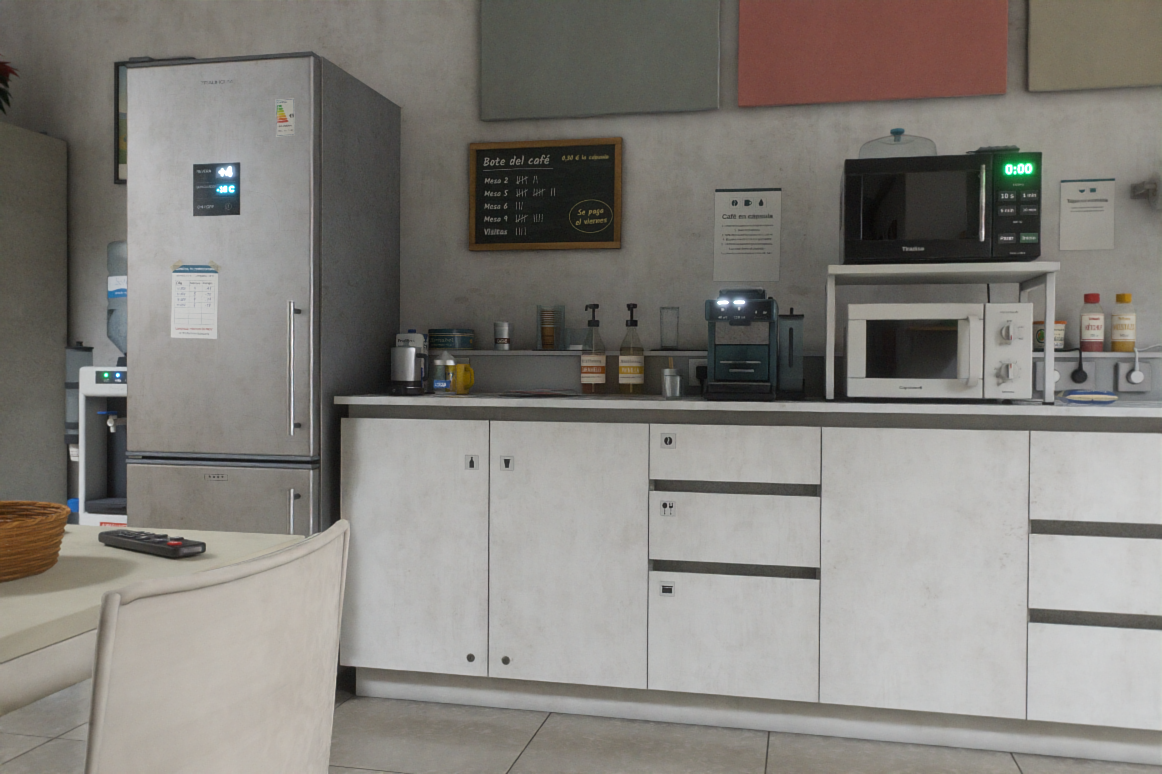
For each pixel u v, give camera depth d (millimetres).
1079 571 2472
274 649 887
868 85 3113
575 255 3363
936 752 2548
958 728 2582
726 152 3248
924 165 2585
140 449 2944
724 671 2668
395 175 3385
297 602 923
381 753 2515
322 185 2874
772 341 2774
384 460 2876
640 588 2715
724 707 2714
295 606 920
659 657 2706
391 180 3352
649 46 3263
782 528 2630
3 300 3479
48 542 1095
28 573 1073
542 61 3343
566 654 2764
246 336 2863
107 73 3752
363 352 3151
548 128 3379
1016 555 2503
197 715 794
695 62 3231
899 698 2570
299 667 936
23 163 3563
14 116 3845
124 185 3742
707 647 2677
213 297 2884
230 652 825
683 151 3279
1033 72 3008
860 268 2612
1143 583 2441
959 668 2537
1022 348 2554
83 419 3330
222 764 825
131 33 3728
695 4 3229
